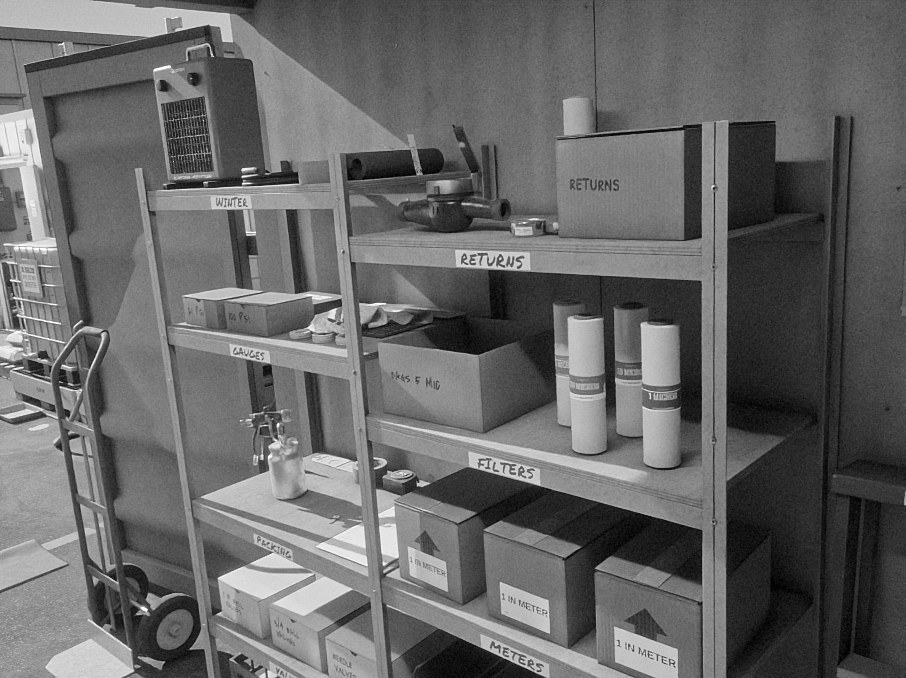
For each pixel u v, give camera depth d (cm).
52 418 654.2
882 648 163.6
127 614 309.8
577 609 158.7
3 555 415.1
